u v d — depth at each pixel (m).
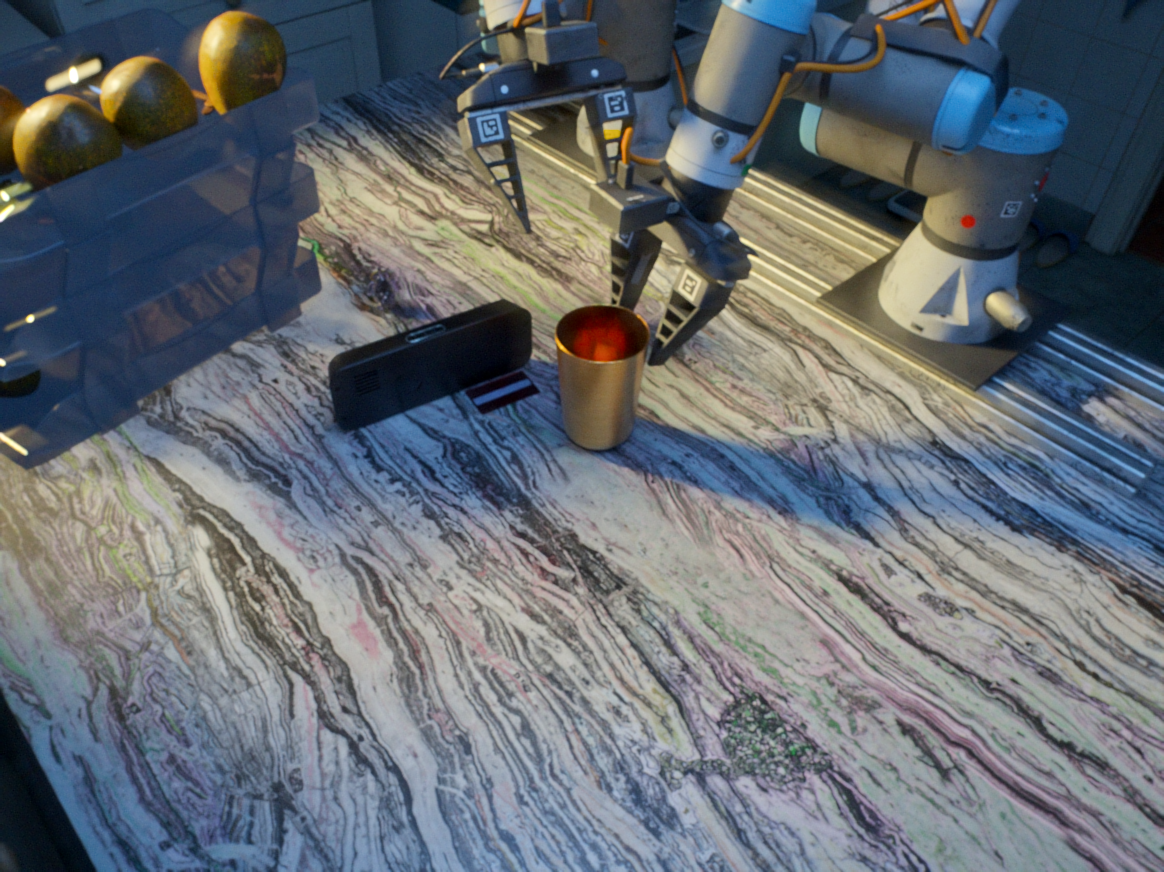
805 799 0.610
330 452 0.825
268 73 0.836
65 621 0.695
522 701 0.656
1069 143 2.587
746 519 0.779
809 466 0.824
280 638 0.689
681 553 0.752
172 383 0.885
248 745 0.629
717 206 0.714
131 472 0.803
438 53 1.899
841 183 2.871
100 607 0.705
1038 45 2.528
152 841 0.583
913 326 0.901
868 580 0.737
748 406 0.878
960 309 0.877
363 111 1.289
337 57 1.942
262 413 0.858
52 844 1.318
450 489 0.796
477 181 1.161
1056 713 0.658
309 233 1.071
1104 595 0.731
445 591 0.721
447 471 0.811
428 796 0.607
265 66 0.830
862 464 0.827
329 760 0.623
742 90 0.659
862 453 0.837
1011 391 0.860
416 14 1.893
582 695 0.660
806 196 1.092
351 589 0.721
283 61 0.848
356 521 0.769
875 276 0.970
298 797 0.604
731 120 0.671
